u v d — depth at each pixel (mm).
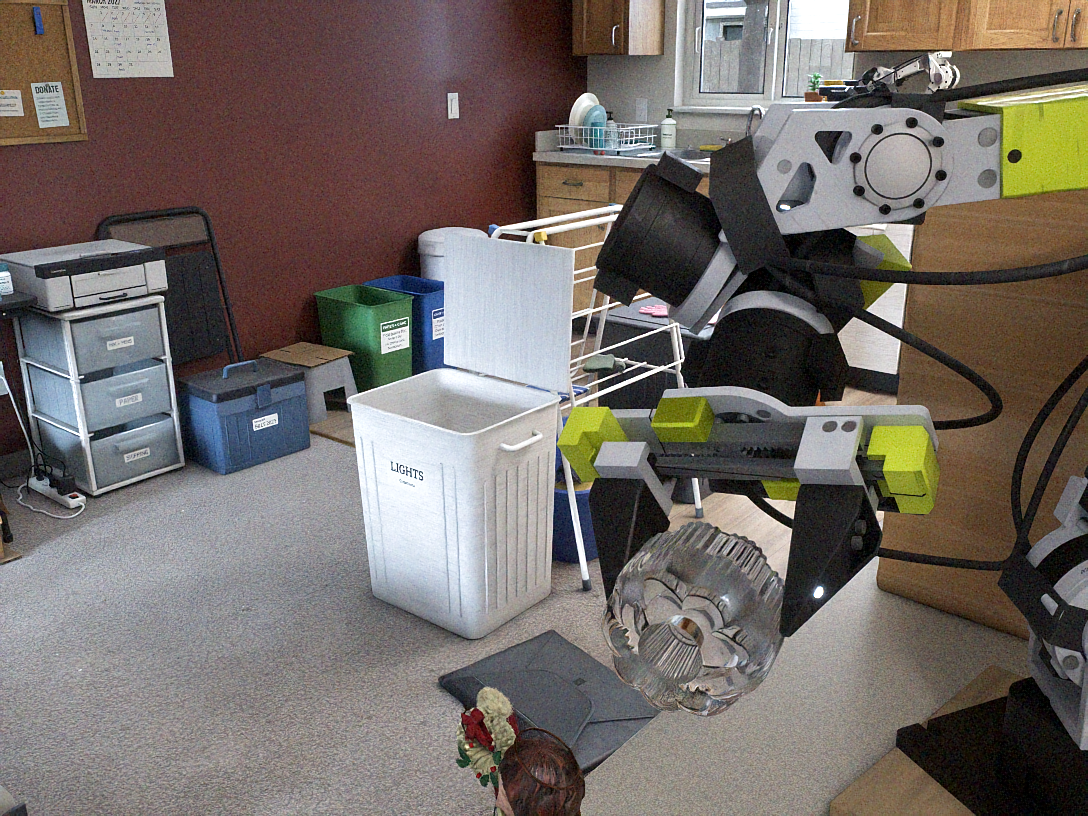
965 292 740
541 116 5233
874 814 573
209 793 1958
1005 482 754
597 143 4933
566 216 2790
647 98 5257
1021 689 574
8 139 3228
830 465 397
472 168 4916
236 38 3796
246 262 4028
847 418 409
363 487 2561
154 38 3544
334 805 1924
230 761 2047
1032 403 727
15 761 2051
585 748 2045
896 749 626
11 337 3377
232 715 2191
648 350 3147
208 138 3790
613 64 5335
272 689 2281
